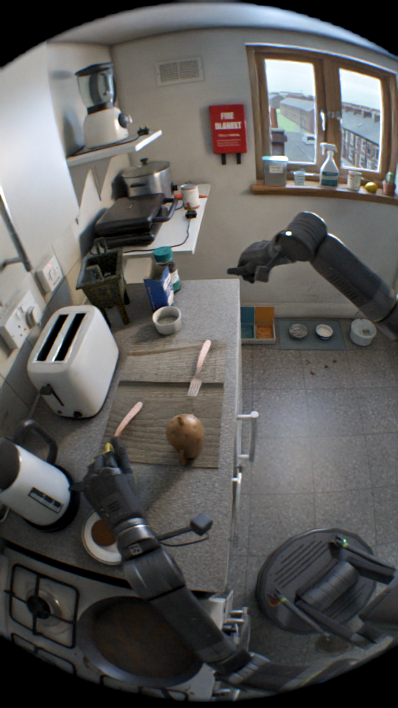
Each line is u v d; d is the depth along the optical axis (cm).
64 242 97.5
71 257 103.2
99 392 78.0
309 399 179.8
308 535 107.1
